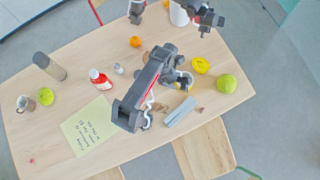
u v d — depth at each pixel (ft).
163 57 2.405
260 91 5.875
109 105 3.581
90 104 3.609
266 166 5.175
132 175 5.423
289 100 5.701
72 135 3.456
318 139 5.205
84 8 7.282
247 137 5.499
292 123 5.474
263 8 6.733
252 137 5.484
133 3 3.333
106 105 3.584
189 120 3.411
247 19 6.662
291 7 5.407
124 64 3.801
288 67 6.028
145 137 3.377
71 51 3.977
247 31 6.518
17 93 3.794
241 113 5.728
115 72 3.766
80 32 6.958
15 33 7.280
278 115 5.598
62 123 3.534
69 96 3.689
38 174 3.260
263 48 6.293
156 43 3.884
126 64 3.798
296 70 5.973
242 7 6.826
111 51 3.903
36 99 3.720
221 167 3.967
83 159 3.319
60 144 3.422
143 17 4.085
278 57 6.160
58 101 3.674
